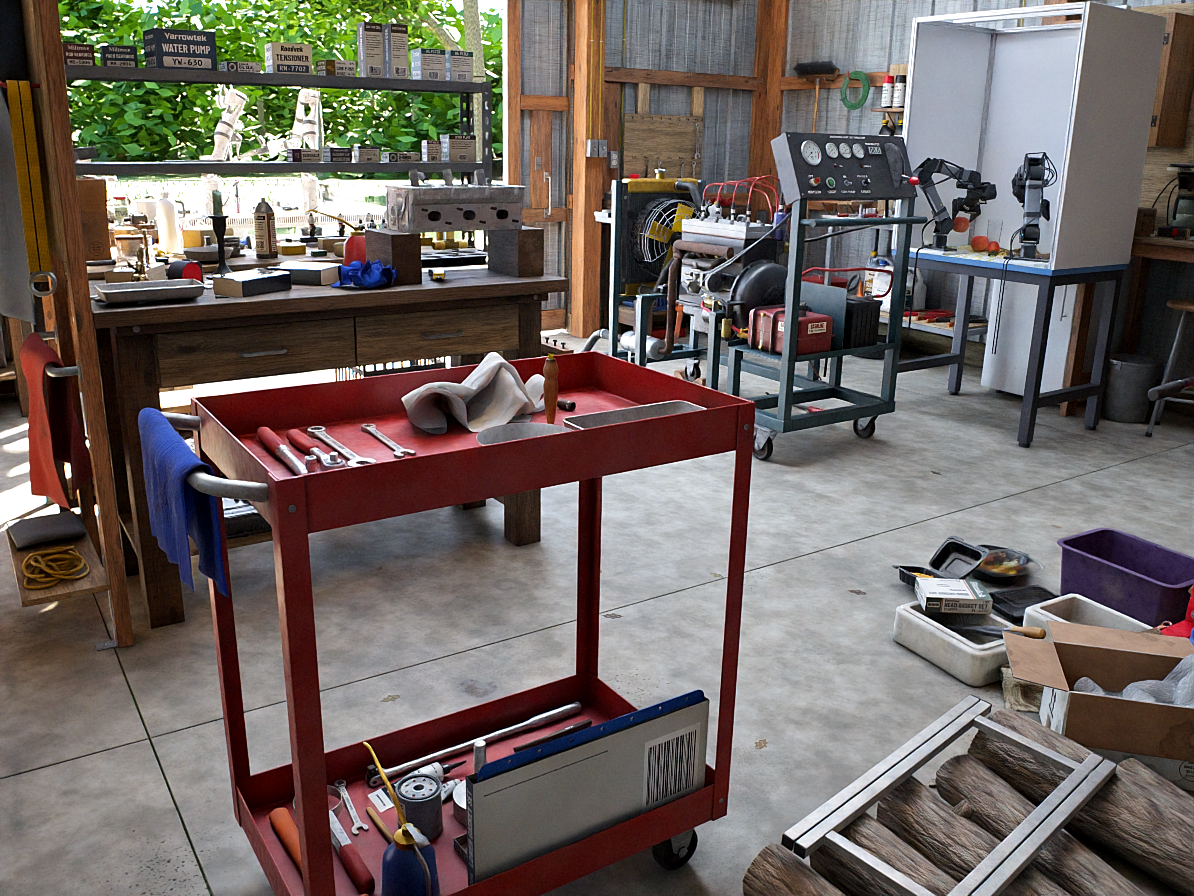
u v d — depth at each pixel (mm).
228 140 5678
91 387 2319
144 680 2363
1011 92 4804
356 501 1209
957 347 5219
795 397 4417
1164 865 1696
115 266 2931
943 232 4646
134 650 2500
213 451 1424
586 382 1894
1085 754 1885
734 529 1580
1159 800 1755
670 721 1636
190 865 1760
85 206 2972
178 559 1231
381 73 3178
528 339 3027
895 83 6031
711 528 3385
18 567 2536
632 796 1632
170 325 2411
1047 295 4173
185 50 2815
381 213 6189
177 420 1442
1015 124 4813
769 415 4048
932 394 5296
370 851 1638
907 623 2574
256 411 1558
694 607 2805
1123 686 2218
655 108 6684
